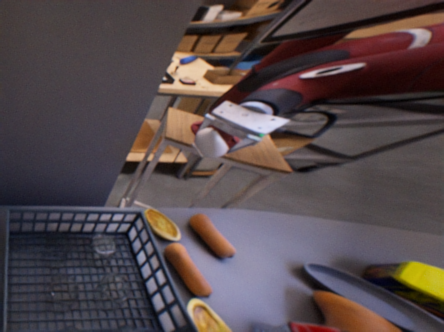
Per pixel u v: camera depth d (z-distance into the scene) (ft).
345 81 2.327
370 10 2.983
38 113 2.159
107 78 1.971
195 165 7.095
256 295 2.299
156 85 2.031
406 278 2.500
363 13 2.989
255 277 2.407
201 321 2.015
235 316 2.150
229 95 3.426
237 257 2.516
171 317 1.844
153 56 1.864
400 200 7.722
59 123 2.242
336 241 2.840
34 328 1.895
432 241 3.007
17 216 2.628
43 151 2.465
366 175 8.335
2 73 1.902
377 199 7.674
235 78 5.628
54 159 2.547
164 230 2.573
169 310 1.859
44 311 1.989
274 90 2.385
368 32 6.570
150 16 1.674
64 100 2.085
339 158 7.941
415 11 3.026
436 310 2.498
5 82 1.952
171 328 1.998
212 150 2.149
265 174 3.564
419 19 6.690
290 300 2.338
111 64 1.894
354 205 7.437
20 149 2.433
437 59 2.213
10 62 1.848
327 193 7.665
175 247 2.312
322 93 2.373
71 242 2.463
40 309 1.974
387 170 8.545
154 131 8.052
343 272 2.535
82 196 2.988
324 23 3.001
